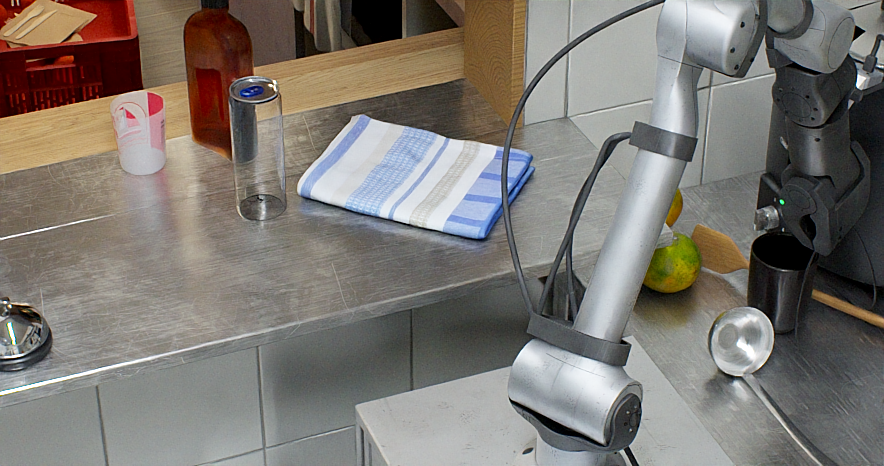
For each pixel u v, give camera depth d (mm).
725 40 1598
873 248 2136
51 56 4099
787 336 2135
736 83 2358
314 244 2048
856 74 1874
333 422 2402
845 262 2168
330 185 2118
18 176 2165
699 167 2410
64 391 1862
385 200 2091
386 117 2272
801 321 2125
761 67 2360
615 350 1653
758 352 2092
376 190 2110
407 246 2044
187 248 2042
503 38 2208
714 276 2234
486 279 1997
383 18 3578
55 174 2168
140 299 1964
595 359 1653
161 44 4524
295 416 2371
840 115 1886
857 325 2152
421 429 1800
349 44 3499
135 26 4160
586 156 2197
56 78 4144
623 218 1649
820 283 2221
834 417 2015
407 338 2374
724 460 1759
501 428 1800
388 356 2378
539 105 2256
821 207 1954
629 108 2313
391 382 2403
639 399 1666
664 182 1638
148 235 2063
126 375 1882
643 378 1863
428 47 2418
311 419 2384
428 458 1765
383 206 2084
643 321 2161
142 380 2248
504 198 1742
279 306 1954
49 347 1884
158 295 1970
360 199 2094
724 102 2367
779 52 1826
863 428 1999
